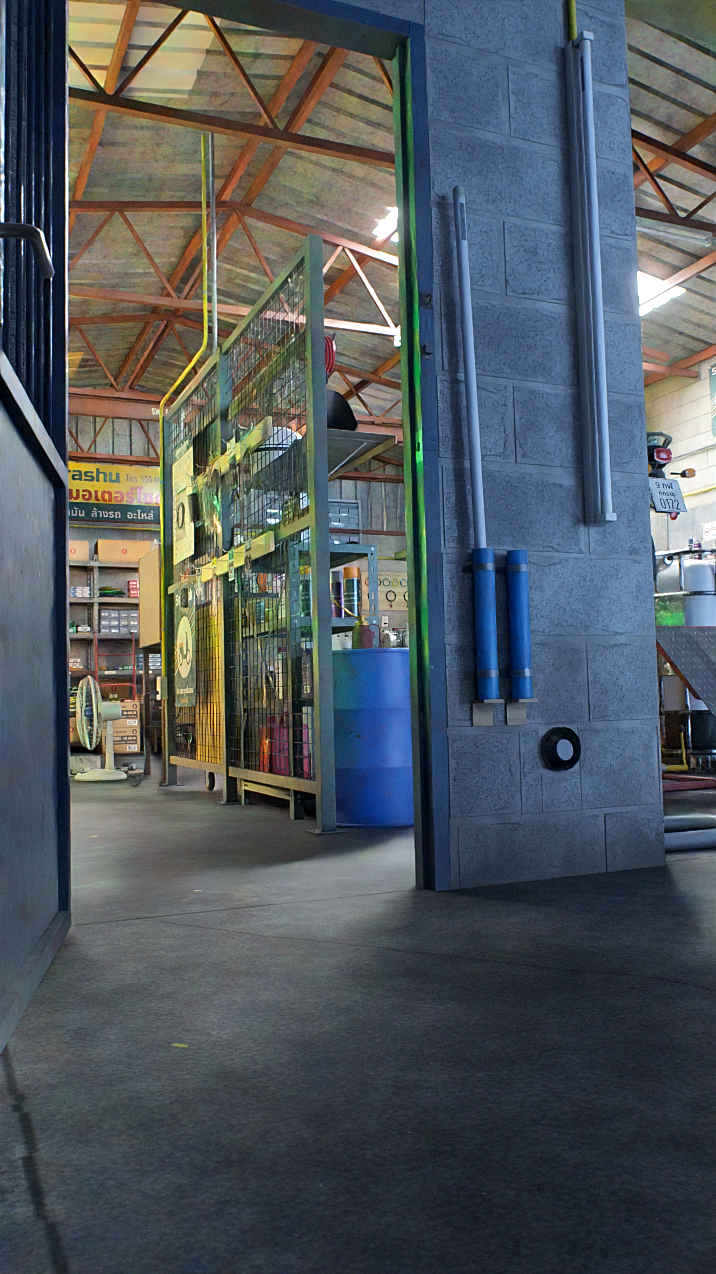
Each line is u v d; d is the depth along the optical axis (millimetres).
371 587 3808
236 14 2236
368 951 1685
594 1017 1305
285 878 2410
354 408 10681
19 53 1508
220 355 4377
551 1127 973
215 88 5548
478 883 2240
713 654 4225
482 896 2130
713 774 5141
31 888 1540
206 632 4647
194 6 2206
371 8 2291
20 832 1452
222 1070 1149
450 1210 818
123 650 10607
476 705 2263
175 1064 1172
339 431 3452
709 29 3275
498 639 2307
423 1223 799
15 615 1439
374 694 3354
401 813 3351
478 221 2365
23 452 1525
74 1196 856
